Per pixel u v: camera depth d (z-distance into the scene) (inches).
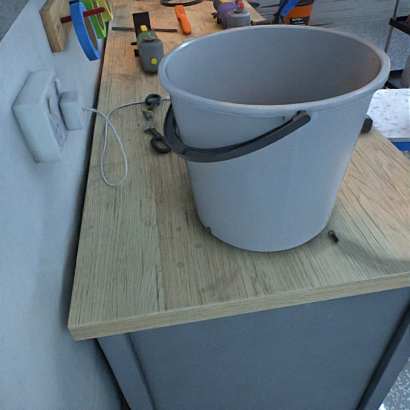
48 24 25.86
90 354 25.42
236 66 23.65
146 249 22.73
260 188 18.10
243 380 29.06
